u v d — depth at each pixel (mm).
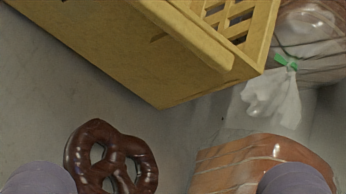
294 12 778
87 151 651
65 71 680
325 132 867
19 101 641
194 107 774
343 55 791
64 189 140
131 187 675
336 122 863
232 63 618
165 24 584
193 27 597
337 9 776
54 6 630
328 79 830
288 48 809
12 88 640
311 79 839
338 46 780
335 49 788
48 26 658
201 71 654
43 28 663
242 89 828
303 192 131
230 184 683
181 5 592
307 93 902
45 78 664
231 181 684
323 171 692
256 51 646
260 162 665
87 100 688
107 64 684
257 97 787
